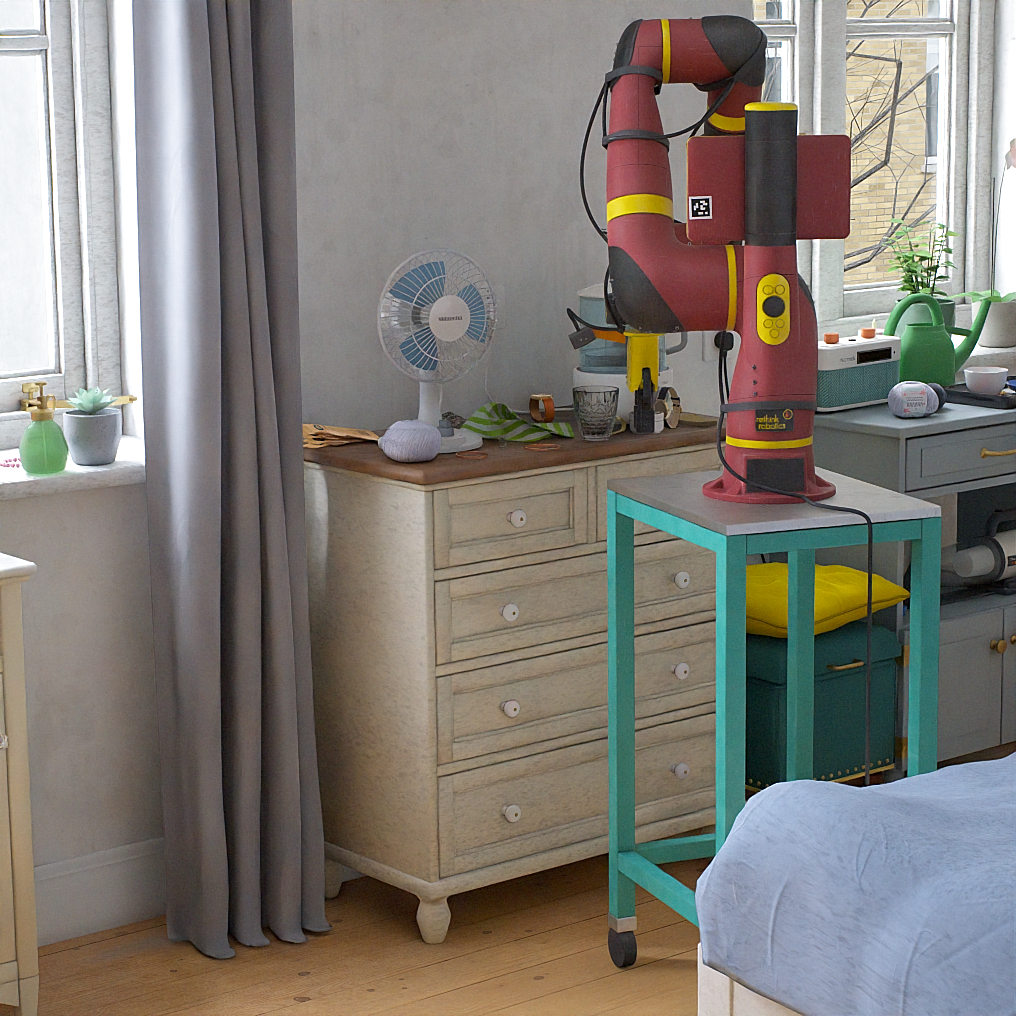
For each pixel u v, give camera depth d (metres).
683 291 4.124
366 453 4.546
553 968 4.442
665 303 4.128
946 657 5.308
